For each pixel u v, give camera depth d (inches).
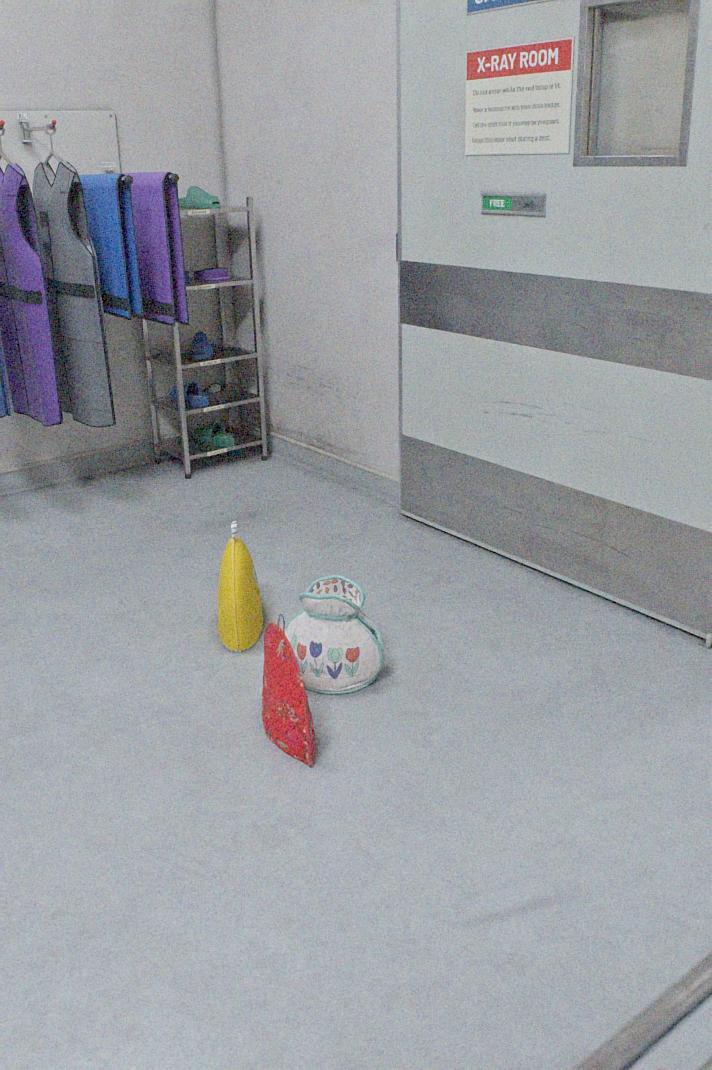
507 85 106.36
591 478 111.08
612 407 106.08
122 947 64.84
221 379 175.98
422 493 137.14
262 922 66.86
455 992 60.71
